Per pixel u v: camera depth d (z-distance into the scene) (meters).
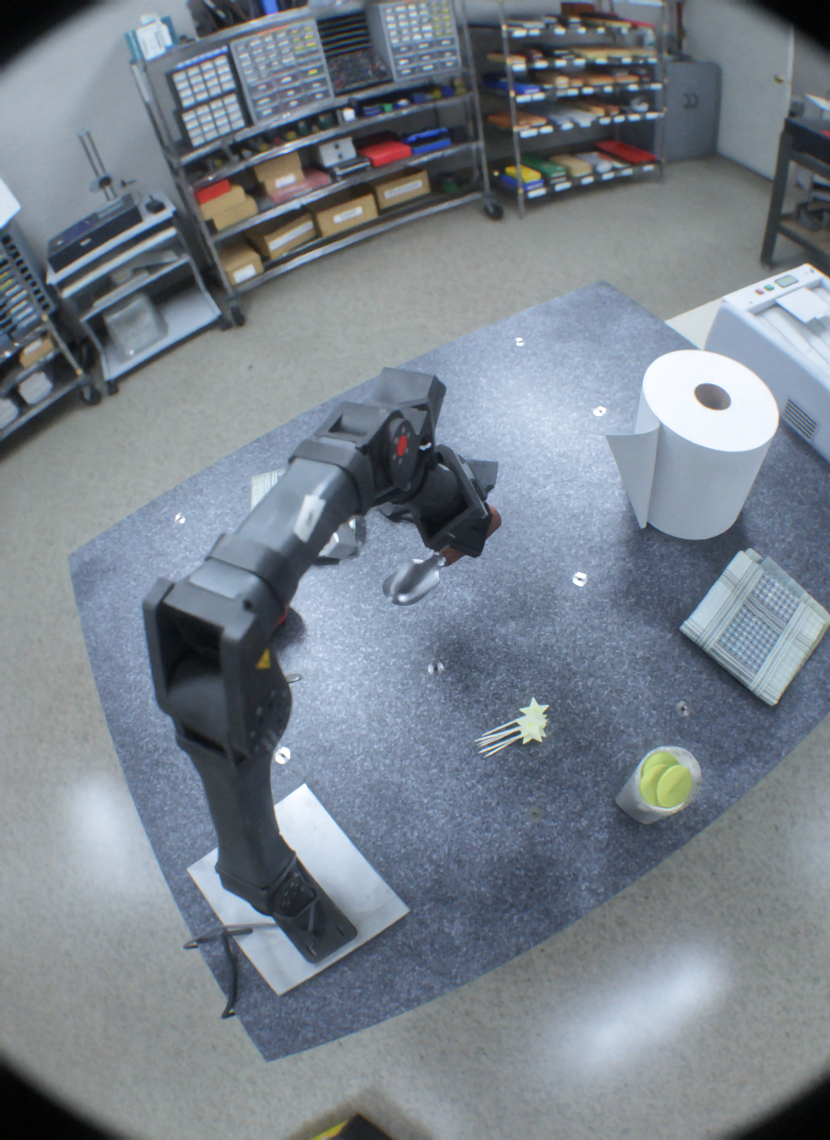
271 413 2.336
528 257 2.700
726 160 3.369
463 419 0.990
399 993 0.569
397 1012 0.555
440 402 0.592
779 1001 1.034
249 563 0.391
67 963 1.310
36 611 2.019
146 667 0.835
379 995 0.569
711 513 0.760
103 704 0.812
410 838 0.671
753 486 0.850
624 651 0.753
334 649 0.812
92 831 1.553
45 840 1.542
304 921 0.610
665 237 2.724
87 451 2.436
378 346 2.456
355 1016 0.556
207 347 2.668
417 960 0.590
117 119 1.958
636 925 1.258
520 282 2.587
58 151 1.906
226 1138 0.983
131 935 1.369
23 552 2.191
